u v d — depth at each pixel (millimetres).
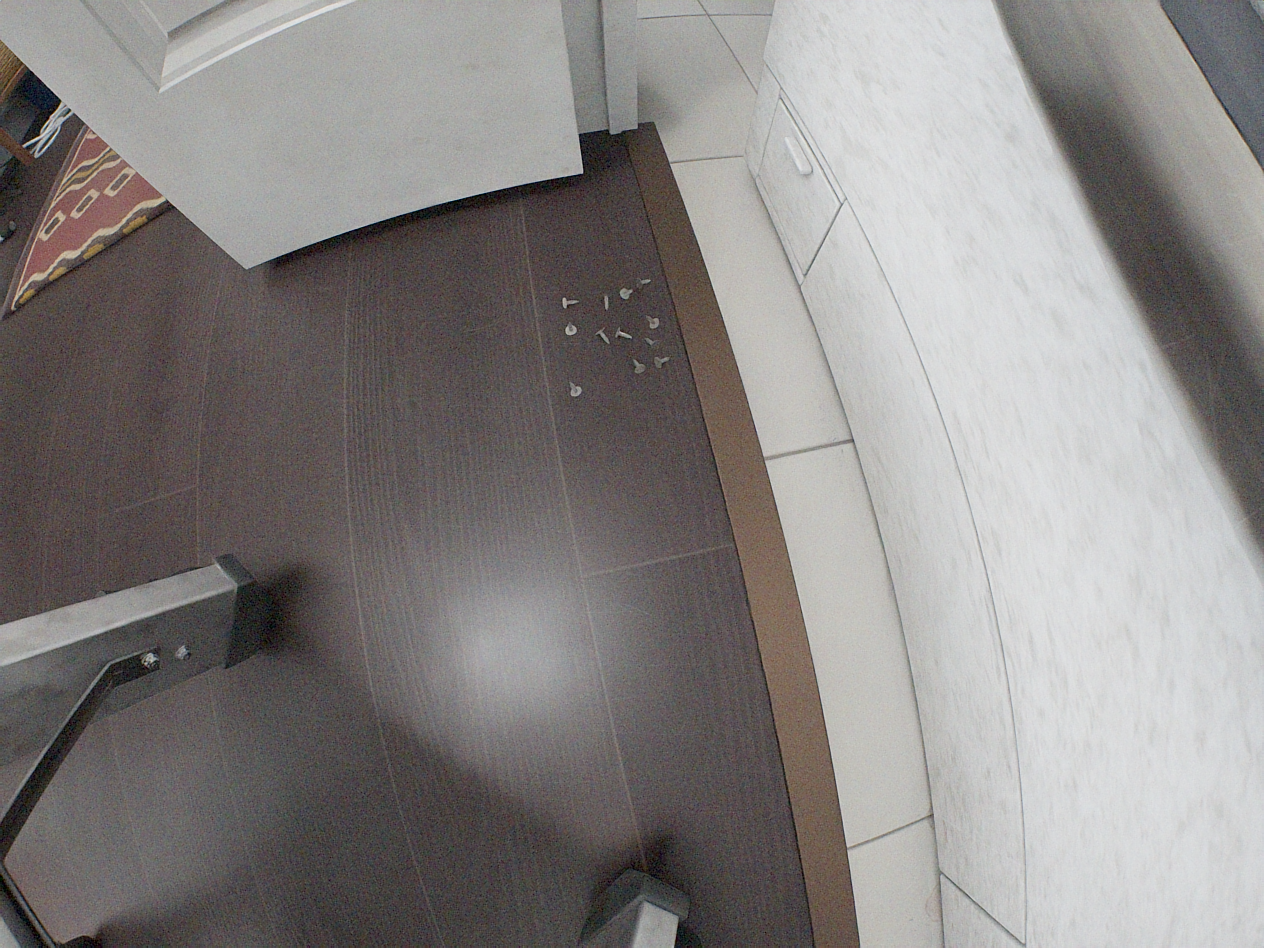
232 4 172
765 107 343
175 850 286
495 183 403
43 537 354
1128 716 130
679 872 303
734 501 363
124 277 434
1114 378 128
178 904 270
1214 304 62
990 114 144
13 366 412
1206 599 98
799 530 362
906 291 245
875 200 246
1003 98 134
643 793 318
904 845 303
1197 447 79
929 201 202
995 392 195
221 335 406
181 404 389
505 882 300
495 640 344
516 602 350
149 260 437
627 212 428
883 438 313
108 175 487
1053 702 174
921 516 283
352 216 389
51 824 272
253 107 245
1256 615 79
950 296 210
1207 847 81
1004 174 150
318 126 285
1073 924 138
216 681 329
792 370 392
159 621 223
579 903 296
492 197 435
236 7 175
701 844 308
